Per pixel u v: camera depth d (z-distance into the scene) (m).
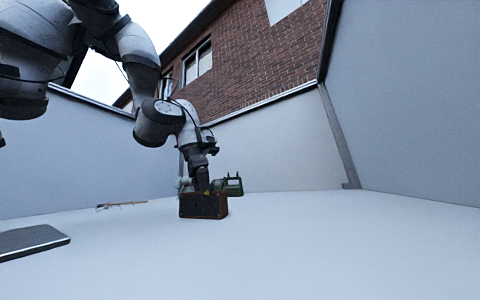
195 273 0.118
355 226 0.195
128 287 0.107
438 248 0.126
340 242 0.152
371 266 0.109
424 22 0.253
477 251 0.117
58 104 0.816
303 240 0.164
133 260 0.149
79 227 0.330
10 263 0.166
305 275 0.105
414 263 0.108
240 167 1.140
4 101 0.264
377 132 0.463
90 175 0.877
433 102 0.269
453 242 0.134
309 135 0.903
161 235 0.224
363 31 0.420
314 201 0.431
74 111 0.871
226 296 0.091
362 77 0.477
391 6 0.311
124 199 1.015
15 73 0.267
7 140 0.646
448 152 0.263
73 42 0.354
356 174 0.704
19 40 0.271
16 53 0.281
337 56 0.627
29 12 0.281
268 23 2.262
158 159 1.332
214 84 2.720
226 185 0.851
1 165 0.621
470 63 0.206
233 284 0.101
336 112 0.797
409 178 0.371
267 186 0.980
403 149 0.369
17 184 0.646
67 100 0.853
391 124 0.392
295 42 1.902
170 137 1.519
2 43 0.267
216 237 0.196
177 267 0.129
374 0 0.353
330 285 0.093
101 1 0.326
